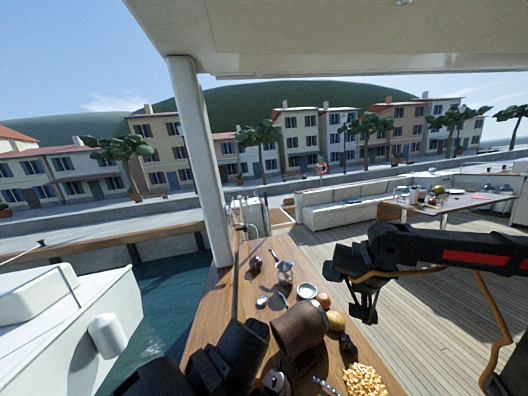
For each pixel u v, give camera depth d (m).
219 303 0.821
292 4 0.601
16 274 1.970
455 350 1.129
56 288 1.973
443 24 0.793
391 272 0.285
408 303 1.516
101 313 1.996
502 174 2.957
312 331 0.483
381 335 1.278
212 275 1.053
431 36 0.869
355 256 0.320
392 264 0.277
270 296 0.753
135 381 0.139
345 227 3.319
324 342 0.536
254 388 0.221
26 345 1.448
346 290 1.750
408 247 0.265
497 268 0.227
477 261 0.236
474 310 1.381
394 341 1.227
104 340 1.800
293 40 0.777
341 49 0.884
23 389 1.265
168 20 0.616
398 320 1.375
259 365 0.185
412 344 1.194
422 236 0.262
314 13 0.648
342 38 0.803
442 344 1.172
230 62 0.896
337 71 1.217
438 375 1.017
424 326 1.305
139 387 0.127
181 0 0.551
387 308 1.492
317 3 0.609
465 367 1.038
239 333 0.189
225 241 1.062
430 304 1.480
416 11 0.698
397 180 3.859
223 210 1.027
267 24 0.672
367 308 0.354
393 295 1.619
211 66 0.910
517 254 0.214
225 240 1.060
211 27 0.667
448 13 0.730
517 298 1.438
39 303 1.801
